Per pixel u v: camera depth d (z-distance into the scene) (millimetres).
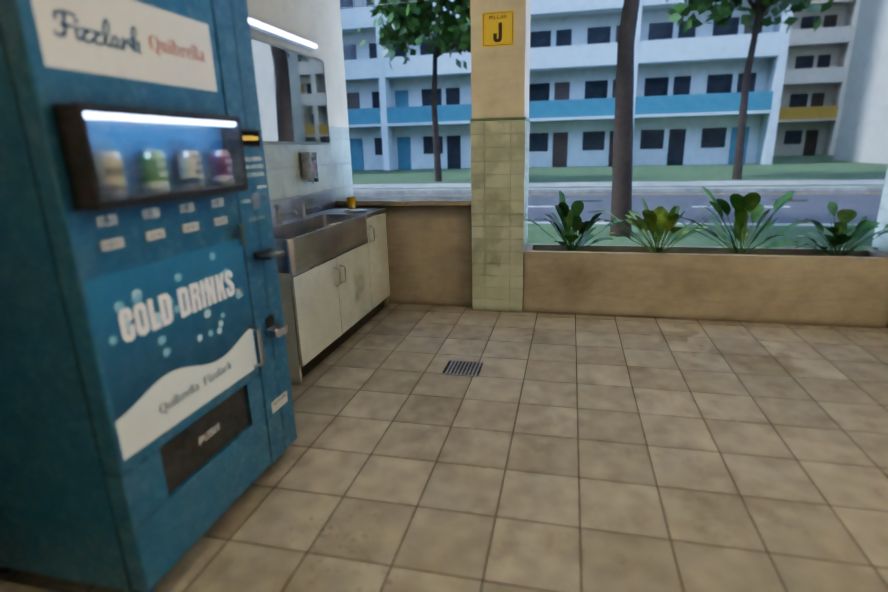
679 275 3944
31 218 1242
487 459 2269
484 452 2321
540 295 4224
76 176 1217
